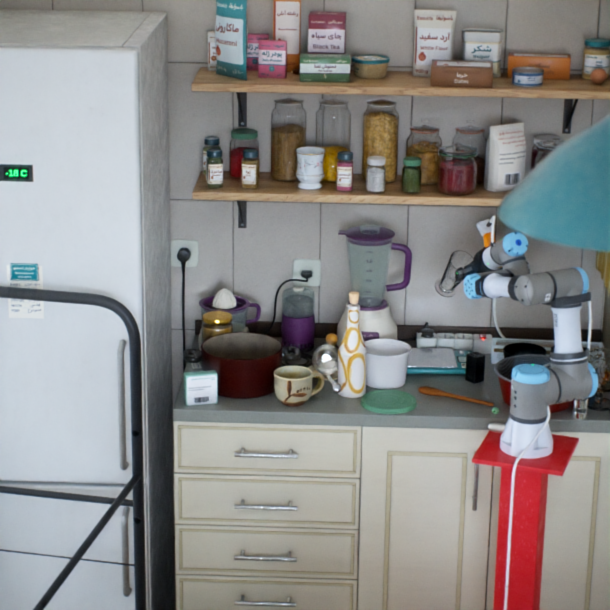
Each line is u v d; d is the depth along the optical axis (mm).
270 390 4394
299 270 4778
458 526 4380
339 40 4480
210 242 4774
